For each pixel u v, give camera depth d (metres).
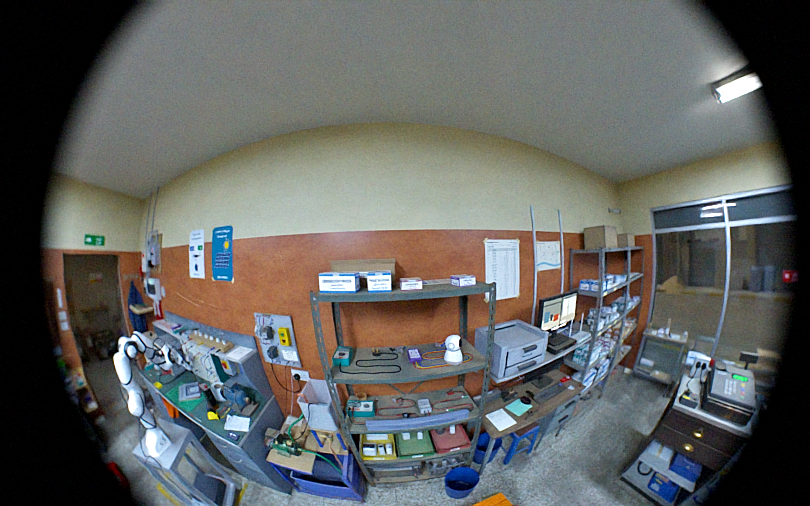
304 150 1.125
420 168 1.266
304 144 1.124
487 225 1.339
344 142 1.178
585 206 1.579
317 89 0.756
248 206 1.040
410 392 1.209
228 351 0.809
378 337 1.193
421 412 0.971
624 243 1.420
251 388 0.945
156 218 0.680
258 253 1.056
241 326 0.997
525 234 1.398
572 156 1.470
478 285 0.942
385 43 0.525
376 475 0.813
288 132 1.092
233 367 0.896
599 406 1.087
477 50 0.559
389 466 0.833
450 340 0.947
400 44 0.541
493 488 0.632
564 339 1.107
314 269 1.134
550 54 0.441
